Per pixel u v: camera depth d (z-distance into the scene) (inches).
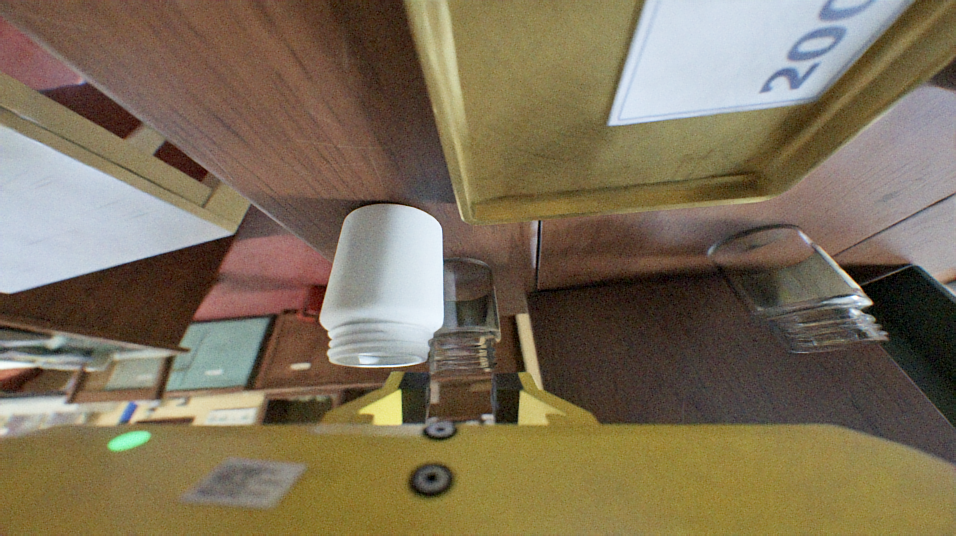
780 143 4.59
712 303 9.13
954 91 4.08
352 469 2.29
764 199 5.10
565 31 3.10
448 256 7.62
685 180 5.25
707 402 7.67
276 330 96.83
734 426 2.98
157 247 13.88
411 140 4.38
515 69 3.42
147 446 2.50
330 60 3.36
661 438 2.73
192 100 3.69
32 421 98.59
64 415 96.11
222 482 2.14
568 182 5.16
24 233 12.46
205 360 97.79
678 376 8.10
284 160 4.60
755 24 3.07
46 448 2.45
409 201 5.61
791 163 4.70
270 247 66.59
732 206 6.25
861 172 5.48
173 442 2.55
